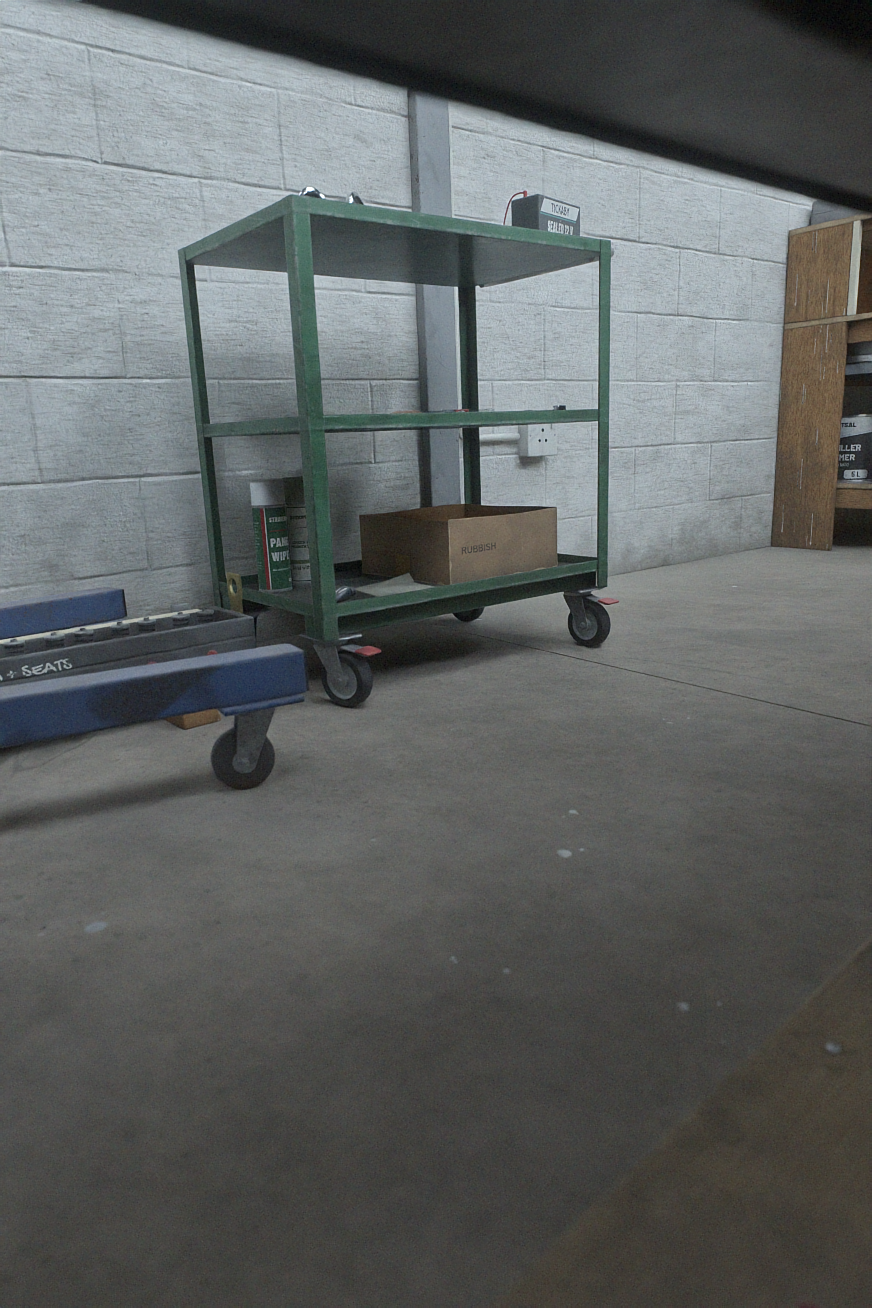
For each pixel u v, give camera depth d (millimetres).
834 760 1219
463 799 1140
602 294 1740
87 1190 561
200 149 1817
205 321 1888
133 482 1854
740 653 1808
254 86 1862
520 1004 726
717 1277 395
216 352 1914
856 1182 441
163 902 913
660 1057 658
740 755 1252
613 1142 582
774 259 3060
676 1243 412
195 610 1637
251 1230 528
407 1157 577
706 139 342
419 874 949
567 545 2685
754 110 312
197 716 1474
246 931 852
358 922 860
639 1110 608
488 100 294
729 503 3154
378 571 1917
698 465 3006
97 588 1782
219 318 1905
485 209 2280
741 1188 440
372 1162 574
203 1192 556
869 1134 470
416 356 2230
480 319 2333
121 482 1838
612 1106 613
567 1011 715
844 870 920
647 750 1286
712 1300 384
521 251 1681
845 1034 547
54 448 1747
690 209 2754
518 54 258
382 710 1528
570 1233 420
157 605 1933
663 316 2768
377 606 1544
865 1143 464
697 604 2322
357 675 1518
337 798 1160
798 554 3122
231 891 930
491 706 1525
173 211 1807
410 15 232
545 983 753
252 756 1185
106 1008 744
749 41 256
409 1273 497
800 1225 418
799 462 3201
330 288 2053
